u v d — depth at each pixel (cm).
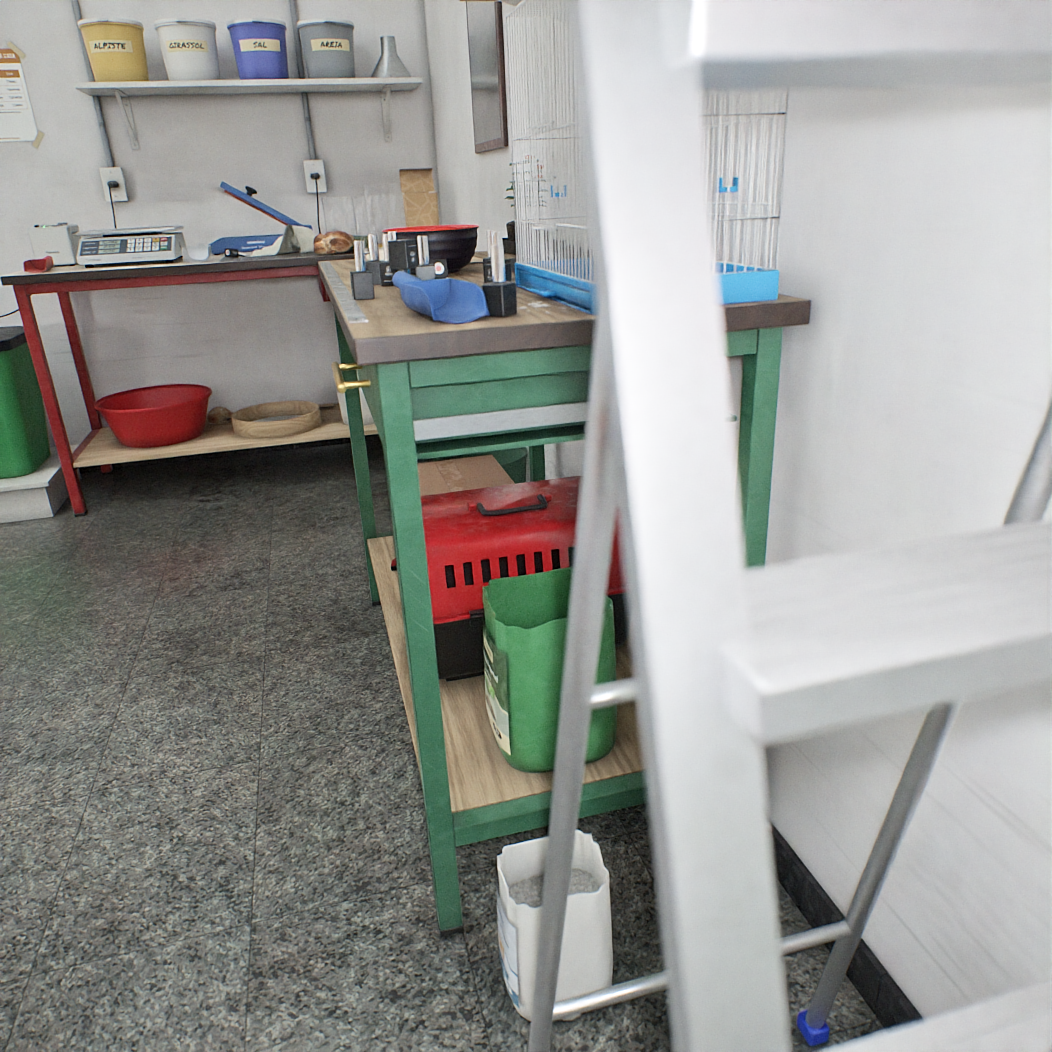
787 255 106.2
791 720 28.4
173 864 139.3
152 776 161.0
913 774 76.1
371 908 128.9
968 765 87.1
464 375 93.4
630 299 28.8
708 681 30.3
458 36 269.8
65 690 191.2
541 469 222.3
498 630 120.6
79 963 121.8
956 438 82.3
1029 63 31.9
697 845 30.5
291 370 355.4
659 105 28.7
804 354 105.6
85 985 118.3
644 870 133.7
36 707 185.2
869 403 94.5
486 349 90.7
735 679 29.6
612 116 28.3
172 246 285.8
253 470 341.0
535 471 222.1
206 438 315.4
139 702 185.2
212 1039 109.9
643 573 29.4
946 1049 38.1
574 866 116.7
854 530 100.6
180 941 124.7
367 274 117.2
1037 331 71.4
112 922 128.6
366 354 87.5
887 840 82.0
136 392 328.6
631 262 28.7
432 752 110.9
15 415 291.3
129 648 208.1
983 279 76.3
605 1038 107.7
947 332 81.5
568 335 92.6
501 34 218.3
